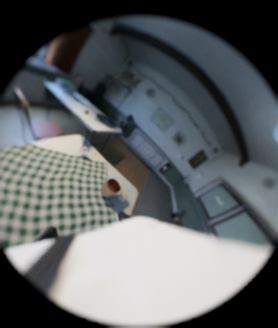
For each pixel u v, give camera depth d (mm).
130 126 2700
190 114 1943
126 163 2127
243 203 857
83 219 250
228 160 1683
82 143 494
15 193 100
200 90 1118
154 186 2446
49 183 220
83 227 230
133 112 2420
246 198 789
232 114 830
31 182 161
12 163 114
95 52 745
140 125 2600
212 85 727
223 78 486
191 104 1773
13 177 108
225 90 629
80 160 407
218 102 867
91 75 1294
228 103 767
